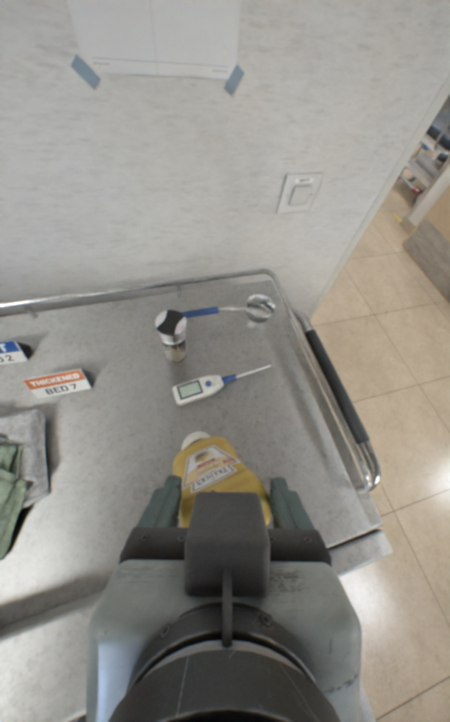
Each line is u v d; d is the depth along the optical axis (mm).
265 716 59
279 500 181
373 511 444
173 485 197
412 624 1192
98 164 449
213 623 81
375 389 1745
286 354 573
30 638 296
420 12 395
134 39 341
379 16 386
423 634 1179
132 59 356
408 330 2019
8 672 282
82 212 508
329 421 511
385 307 2109
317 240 744
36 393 463
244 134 469
